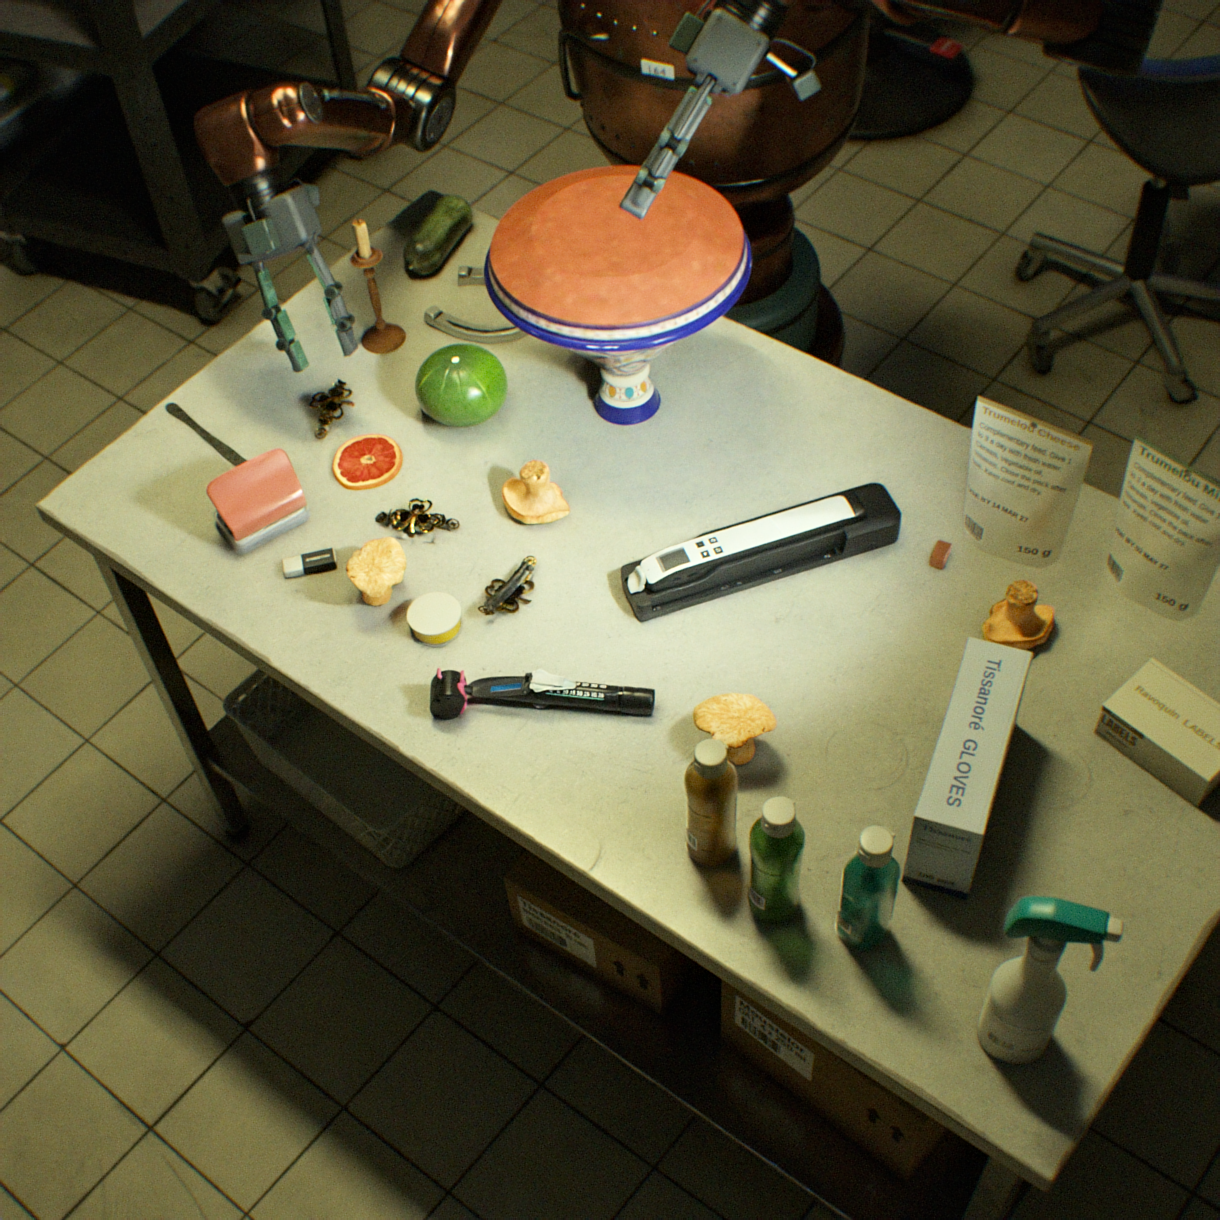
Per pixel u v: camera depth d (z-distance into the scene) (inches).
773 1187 84.83
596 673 67.43
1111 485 111.99
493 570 71.44
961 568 68.76
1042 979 51.03
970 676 59.60
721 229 68.12
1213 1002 88.17
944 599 67.85
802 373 76.97
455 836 89.23
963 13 57.95
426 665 68.63
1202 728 60.31
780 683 66.13
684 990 82.18
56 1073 93.21
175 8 114.74
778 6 55.51
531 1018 92.36
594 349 66.55
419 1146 88.36
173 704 89.54
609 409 75.81
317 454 77.06
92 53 111.99
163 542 74.66
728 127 78.21
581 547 71.71
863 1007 57.17
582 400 77.37
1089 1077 54.59
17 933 99.29
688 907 60.38
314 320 83.13
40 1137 90.84
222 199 130.68
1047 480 64.73
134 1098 91.78
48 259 140.34
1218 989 88.60
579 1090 89.39
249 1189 87.79
